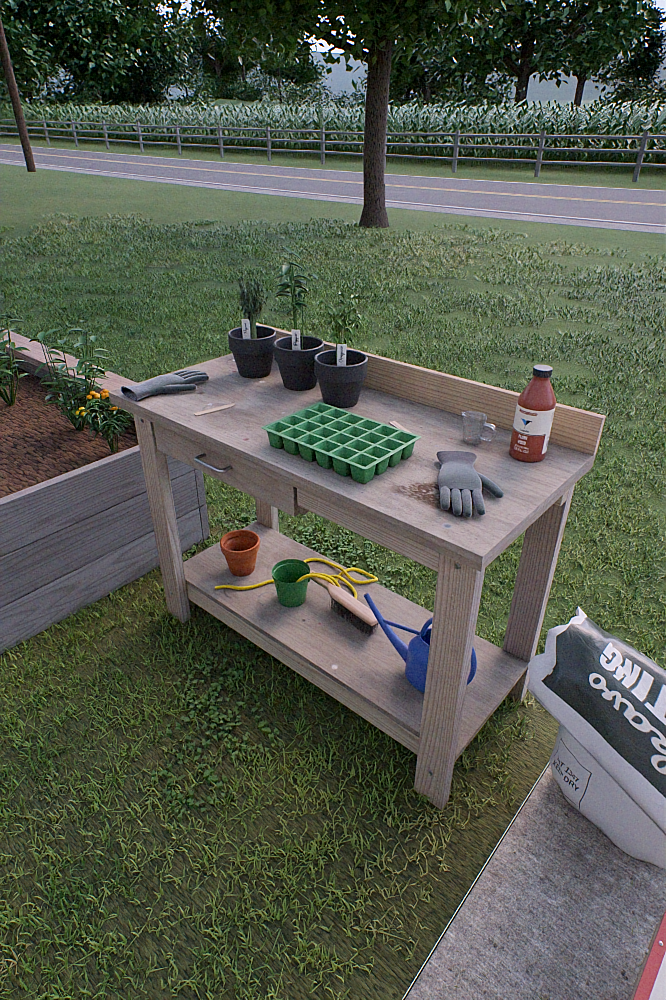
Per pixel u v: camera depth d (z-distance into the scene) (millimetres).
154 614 2317
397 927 1415
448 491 1319
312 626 2007
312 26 9714
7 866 1547
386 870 1538
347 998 1321
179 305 6052
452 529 1242
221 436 1600
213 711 1920
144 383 1847
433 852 1576
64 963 1374
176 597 2225
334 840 1599
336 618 2040
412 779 1746
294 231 10026
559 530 1633
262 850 1577
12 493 2163
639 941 1419
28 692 2004
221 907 1466
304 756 1804
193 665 2099
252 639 2061
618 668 1371
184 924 1437
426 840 1602
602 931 1433
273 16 9047
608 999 1327
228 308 5996
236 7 9907
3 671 2068
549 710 1422
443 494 1307
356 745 1832
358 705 1801
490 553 1191
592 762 1558
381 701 1751
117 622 2279
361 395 1846
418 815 1658
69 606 2286
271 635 1972
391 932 1425
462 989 1337
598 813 1577
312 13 8772
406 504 1322
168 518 2046
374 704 1748
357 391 1747
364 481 1387
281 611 2068
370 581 2188
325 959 1377
